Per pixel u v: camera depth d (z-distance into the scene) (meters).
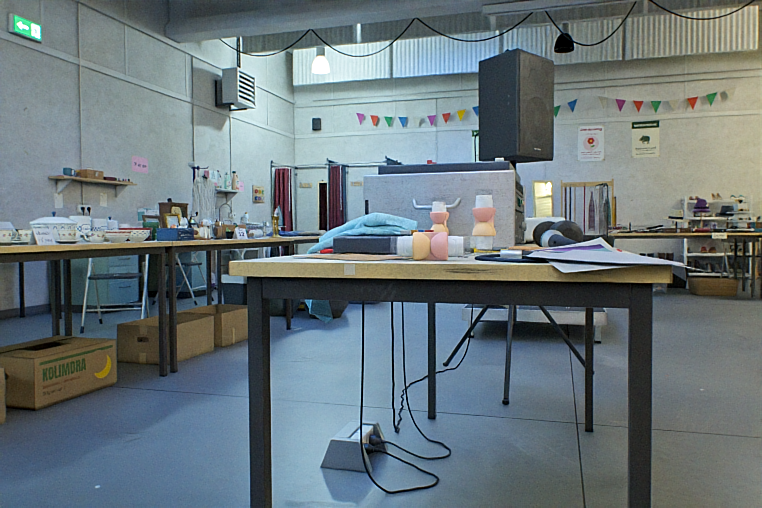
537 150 3.044
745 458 2.086
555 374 3.314
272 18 7.462
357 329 4.870
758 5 9.286
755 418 2.524
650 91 9.961
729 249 9.579
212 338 4.039
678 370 3.388
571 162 10.341
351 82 11.404
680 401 2.780
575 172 10.328
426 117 11.022
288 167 11.528
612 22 9.422
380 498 1.794
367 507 1.736
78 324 5.234
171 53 8.038
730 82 9.629
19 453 2.179
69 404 2.797
